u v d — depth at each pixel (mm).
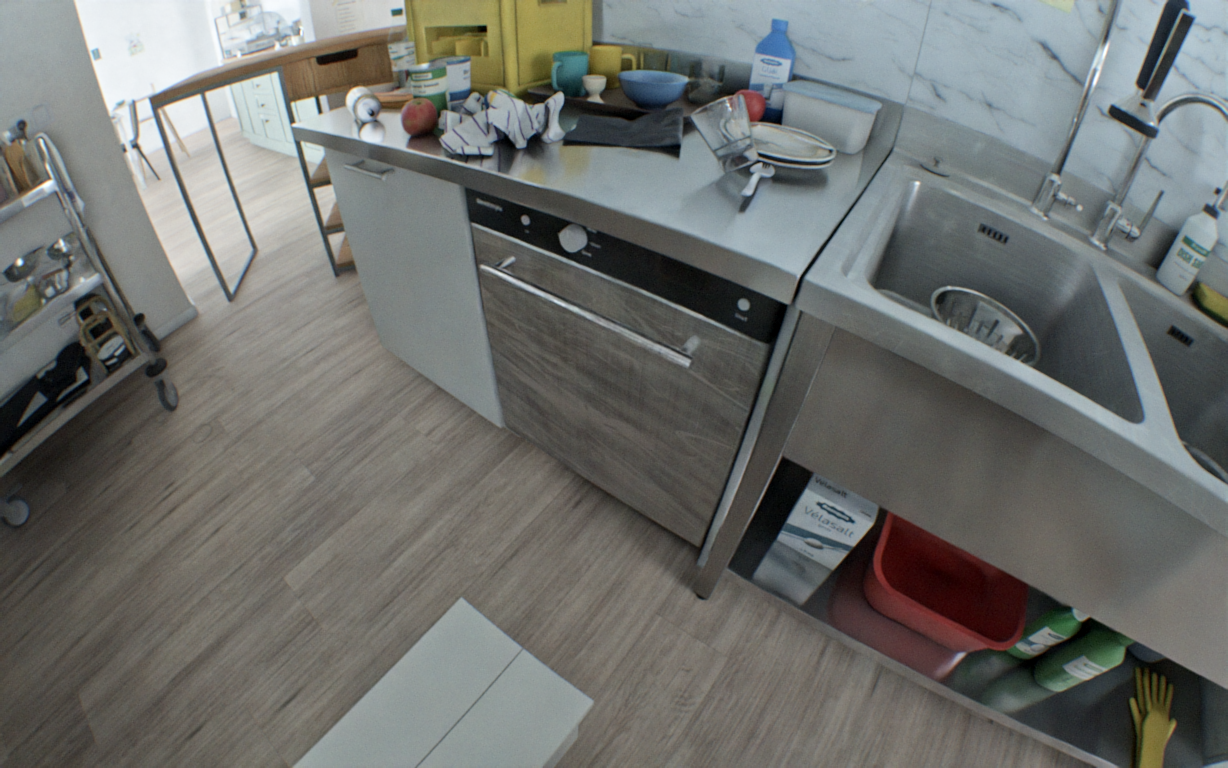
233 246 2271
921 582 885
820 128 819
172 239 2400
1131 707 596
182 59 4050
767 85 891
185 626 899
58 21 801
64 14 806
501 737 524
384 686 555
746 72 978
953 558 920
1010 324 743
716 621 1041
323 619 982
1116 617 429
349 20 1774
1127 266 630
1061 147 639
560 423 1108
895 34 761
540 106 814
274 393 1494
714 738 851
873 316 456
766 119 941
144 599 921
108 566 959
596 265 753
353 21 1792
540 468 1338
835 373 544
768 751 826
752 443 793
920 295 919
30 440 948
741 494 763
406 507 1224
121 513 1088
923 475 539
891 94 841
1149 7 418
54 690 667
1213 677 336
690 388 791
